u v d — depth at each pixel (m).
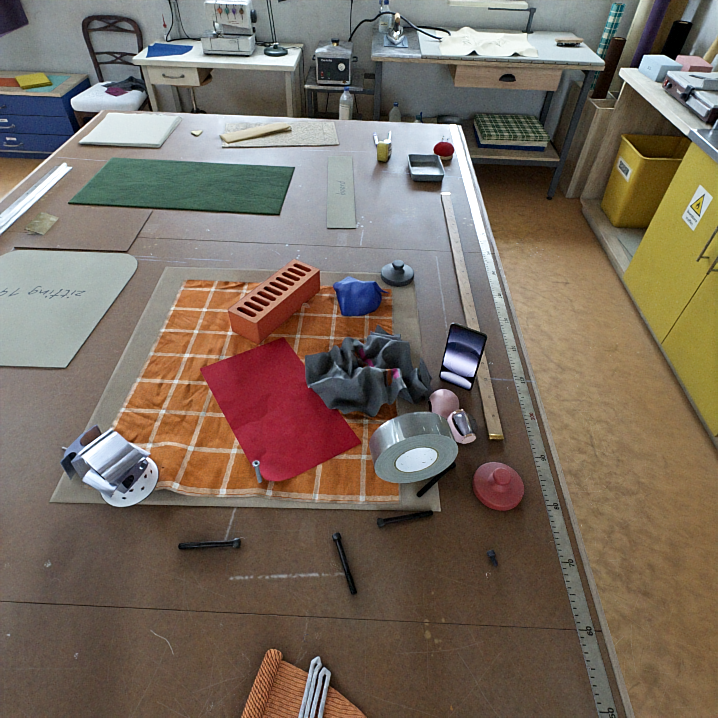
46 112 3.491
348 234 1.473
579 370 2.350
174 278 1.294
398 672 0.679
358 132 2.032
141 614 0.721
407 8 3.352
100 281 1.274
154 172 1.717
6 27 3.221
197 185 1.658
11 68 3.713
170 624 0.713
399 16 2.988
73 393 1.011
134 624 0.712
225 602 0.736
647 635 1.541
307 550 0.795
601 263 2.999
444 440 0.806
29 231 1.429
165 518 0.827
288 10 3.386
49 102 3.442
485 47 2.997
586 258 3.033
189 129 2.004
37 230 1.417
